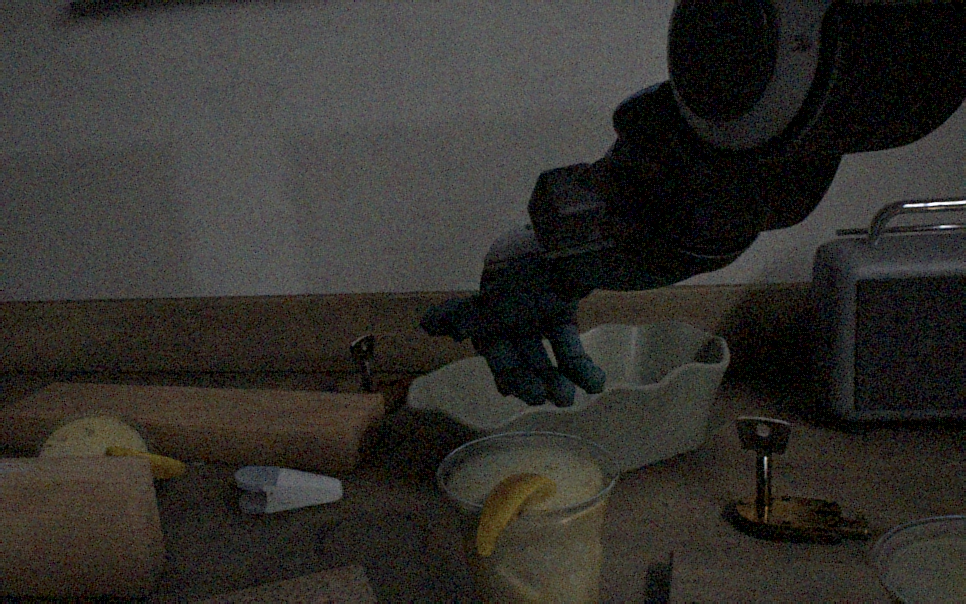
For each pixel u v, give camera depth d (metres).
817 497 0.663
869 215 0.863
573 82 0.905
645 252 0.343
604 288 0.380
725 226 0.316
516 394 0.454
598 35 0.887
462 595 0.587
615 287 0.375
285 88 0.988
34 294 1.147
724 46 0.266
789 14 0.249
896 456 0.711
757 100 0.263
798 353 0.889
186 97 1.022
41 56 1.058
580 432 0.682
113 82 1.042
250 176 1.025
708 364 0.719
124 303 1.086
